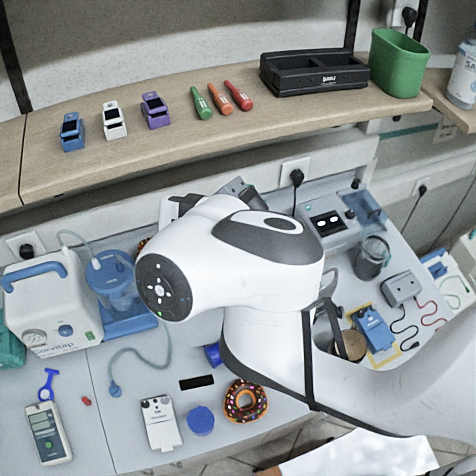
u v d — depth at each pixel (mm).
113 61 666
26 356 796
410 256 953
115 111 560
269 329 338
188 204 440
